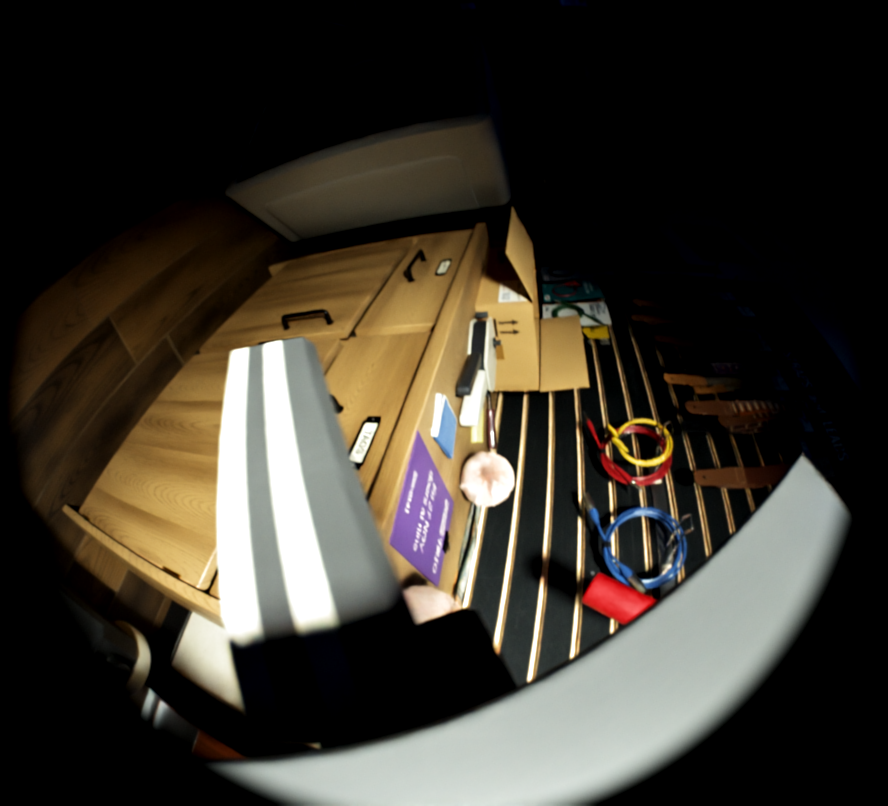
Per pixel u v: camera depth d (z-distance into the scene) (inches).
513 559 30.41
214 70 31.89
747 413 29.14
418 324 28.02
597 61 106.62
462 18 98.67
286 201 42.01
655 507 30.07
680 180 121.85
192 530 17.40
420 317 28.73
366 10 68.20
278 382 2.04
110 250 25.76
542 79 119.55
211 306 40.96
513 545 31.96
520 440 40.14
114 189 24.34
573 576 27.85
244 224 45.06
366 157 35.20
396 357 25.36
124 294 28.40
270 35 39.39
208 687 24.13
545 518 32.65
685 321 45.56
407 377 23.48
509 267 38.03
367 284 35.99
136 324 30.34
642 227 78.88
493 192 41.26
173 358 35.62
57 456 20.91
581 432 39.15
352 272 39.63
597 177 113.36
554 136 137.45
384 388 23.15
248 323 36.40
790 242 66.08
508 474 26.27
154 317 32.64
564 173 106.56
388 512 15.81
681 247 70.35
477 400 27.65
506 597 28.43
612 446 36.65
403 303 31.12
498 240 68.90
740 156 80.01
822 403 30.63
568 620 25.12
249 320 36.96
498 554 31.08
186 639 28.26
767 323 44.60
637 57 98.82
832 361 34.75
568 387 38.01
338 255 45.86
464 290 29.94
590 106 121.49
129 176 25.71
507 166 41.80
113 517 19.04
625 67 104.41
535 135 139.33
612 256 69.07
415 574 18.56
